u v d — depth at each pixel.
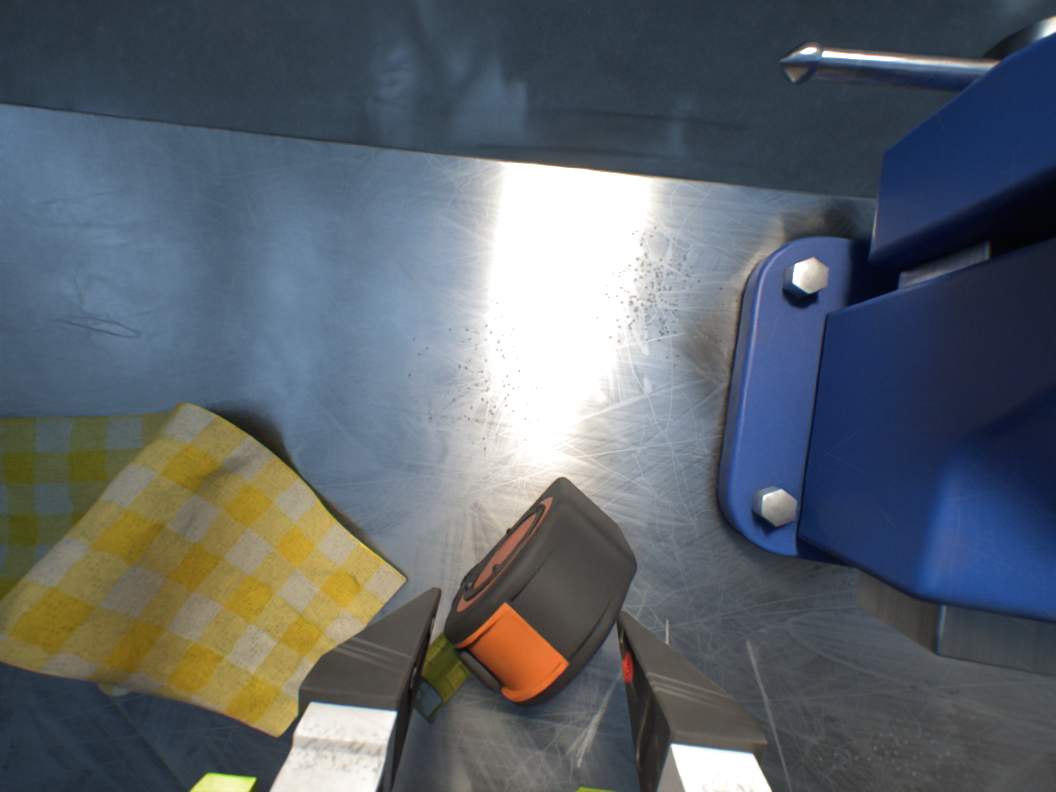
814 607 0.213
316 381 0.232
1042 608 0.128
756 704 0.214
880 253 0.173
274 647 0.221
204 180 0.238
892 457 0.149
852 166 1.071
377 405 0.229
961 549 0.128
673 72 1.104
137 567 0.182
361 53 1.157
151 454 0.194
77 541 0.174
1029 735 0.206
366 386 0.230
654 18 1.110
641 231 0.223
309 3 1.169
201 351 0.236
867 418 0.163
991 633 0.141
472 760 0.221
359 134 1.152
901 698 0.210
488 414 0.225
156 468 0.191
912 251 0.163
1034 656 0.140
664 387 0.220
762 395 0.202
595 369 0.223
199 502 0.202
